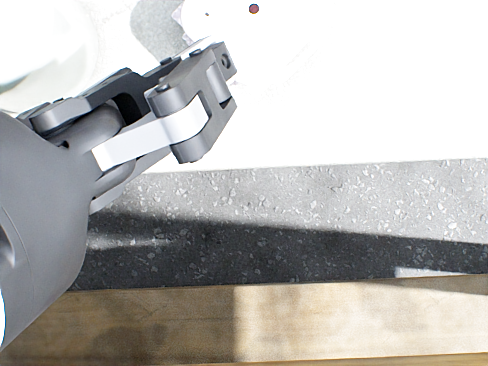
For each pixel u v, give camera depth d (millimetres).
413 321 1018
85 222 288
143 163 333
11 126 278
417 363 452
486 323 1015
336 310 1020
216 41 385
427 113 497
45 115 309
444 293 1016
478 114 496
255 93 473
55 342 1032
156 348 1028
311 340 1022
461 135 497
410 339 1018
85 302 1030
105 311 1029
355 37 498
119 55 502
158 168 505
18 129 279
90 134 293
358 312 1019
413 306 1017
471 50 496
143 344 1029
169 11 501
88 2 503
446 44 496
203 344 1026
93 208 318
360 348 1020
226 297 1024
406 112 497
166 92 287
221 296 1025
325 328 1021
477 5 495
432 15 496
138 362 1029
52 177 277
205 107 311
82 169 288
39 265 269
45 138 310
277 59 459
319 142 499
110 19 502
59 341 1032
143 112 334
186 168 505
